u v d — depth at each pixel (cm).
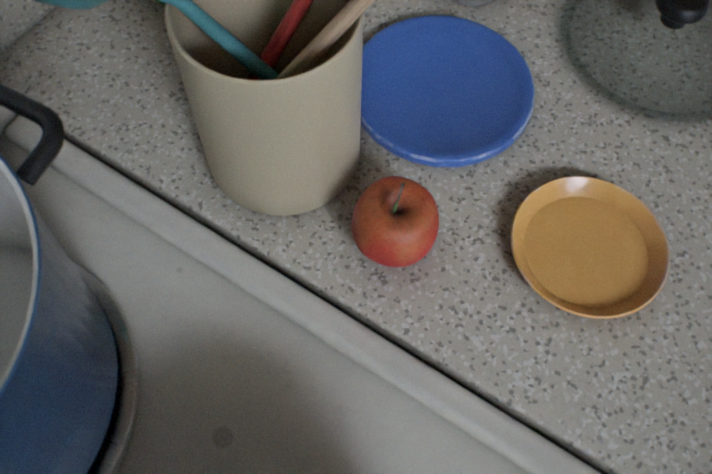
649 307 50.0
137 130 56.1
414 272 50.9
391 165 55.1
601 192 53.3
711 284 51.0
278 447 46.4
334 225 52.5
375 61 59.0
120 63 59.2
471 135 55.8
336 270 50.8
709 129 57.3
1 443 32.5
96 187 53.7
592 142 56.5
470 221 52.9
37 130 55.9
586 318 49.6
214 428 46.9
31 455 35.6
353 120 47.8
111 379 44.5
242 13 49.3
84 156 54.9
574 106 58.1
